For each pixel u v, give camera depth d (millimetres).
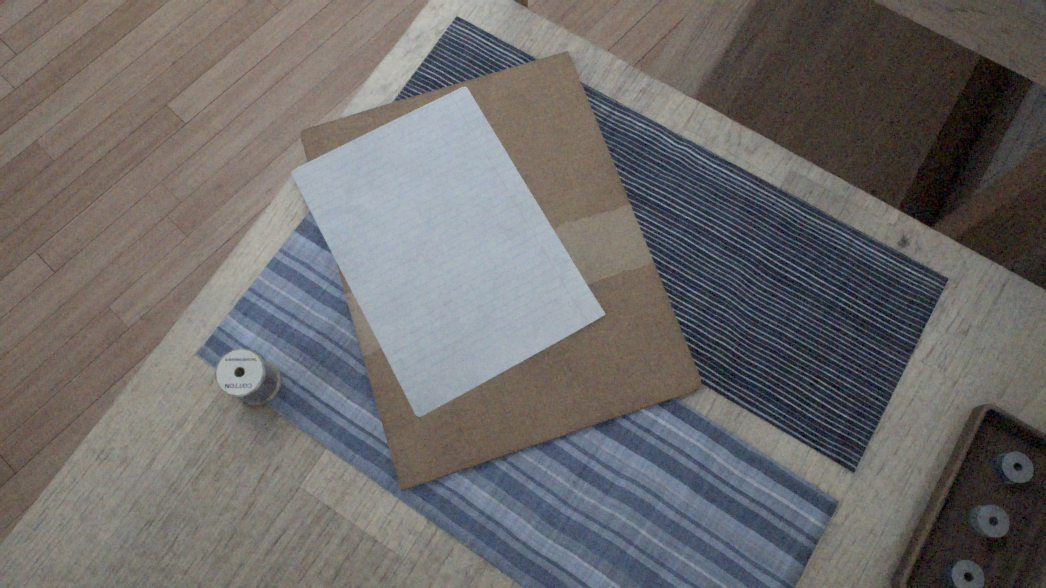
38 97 1439
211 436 531
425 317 549
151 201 1381
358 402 537
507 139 588
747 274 562
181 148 1410
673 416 533
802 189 581
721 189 580
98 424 534
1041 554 494
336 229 567
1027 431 518
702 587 503
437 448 524
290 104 1434
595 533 512
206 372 544
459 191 576
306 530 514
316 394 538
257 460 527
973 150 1383
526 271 558
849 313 554
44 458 1256
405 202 573
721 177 583
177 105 1434
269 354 546
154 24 1482
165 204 1379
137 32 1478
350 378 541
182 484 522
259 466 526
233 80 1448
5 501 1238
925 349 547
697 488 520
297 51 1465
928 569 503
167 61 1460
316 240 570
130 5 1494
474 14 624
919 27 1245
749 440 530
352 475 524
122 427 533
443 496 519
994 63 1454
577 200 574
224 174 1395
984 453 523
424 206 572
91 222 1370
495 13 624
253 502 519
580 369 538
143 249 1356
